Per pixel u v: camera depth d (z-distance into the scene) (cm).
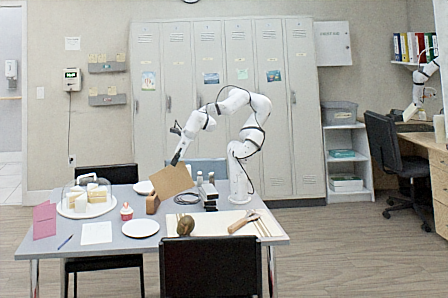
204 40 378.1
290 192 367.3
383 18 426.1
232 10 420.5
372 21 425.3
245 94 218.6
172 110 370.5
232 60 377.3
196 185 238.6
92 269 207.2
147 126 368.1
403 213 349.2
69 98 404.9
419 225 327.0
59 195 230.3
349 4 426.1
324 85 416.5
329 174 398.3
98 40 411.9
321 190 368.6
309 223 336.8
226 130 370.5
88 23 413.2
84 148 400.7
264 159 369.3
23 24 409.3
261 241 172.3
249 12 421.0
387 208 342.4
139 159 364.9
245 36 380.0
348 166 407.2
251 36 380.2
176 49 376.2
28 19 411.2
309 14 423.3
